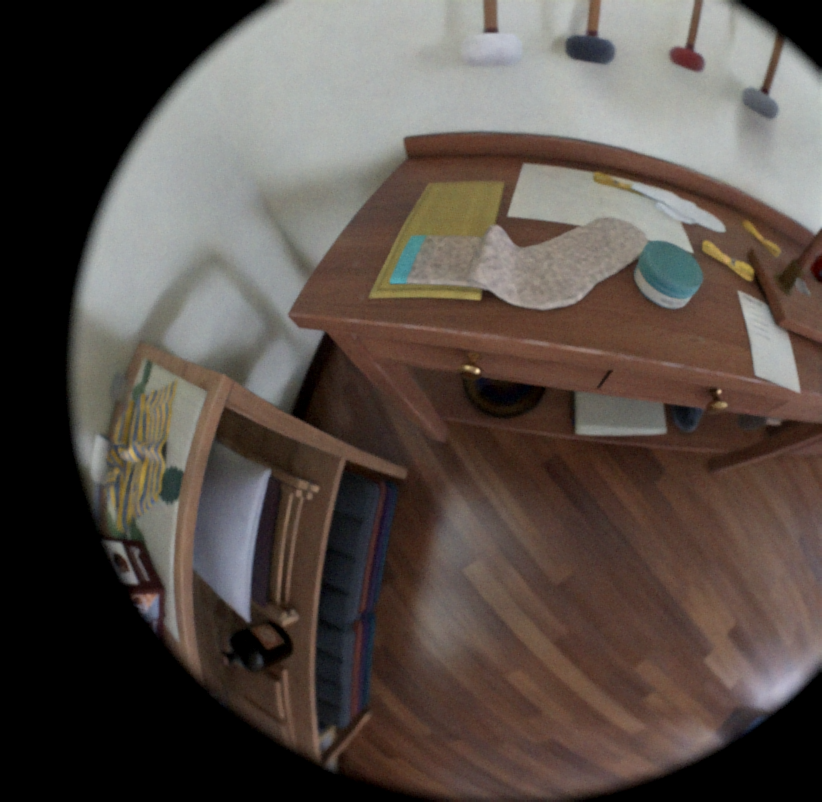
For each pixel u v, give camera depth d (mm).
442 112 437
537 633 716
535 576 819
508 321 301
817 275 355
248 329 718
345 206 683
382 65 322
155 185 218
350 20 203
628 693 544
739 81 213
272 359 857
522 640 704
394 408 1096
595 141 455
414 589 790
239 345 687
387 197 429
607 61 252
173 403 231
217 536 311
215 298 554
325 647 489
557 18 226
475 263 302
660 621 695
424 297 317
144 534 133
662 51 232
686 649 610
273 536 434
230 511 345
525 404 908
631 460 994
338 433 1045
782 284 300
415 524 900
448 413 921
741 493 893
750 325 302
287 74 280
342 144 497
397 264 330
